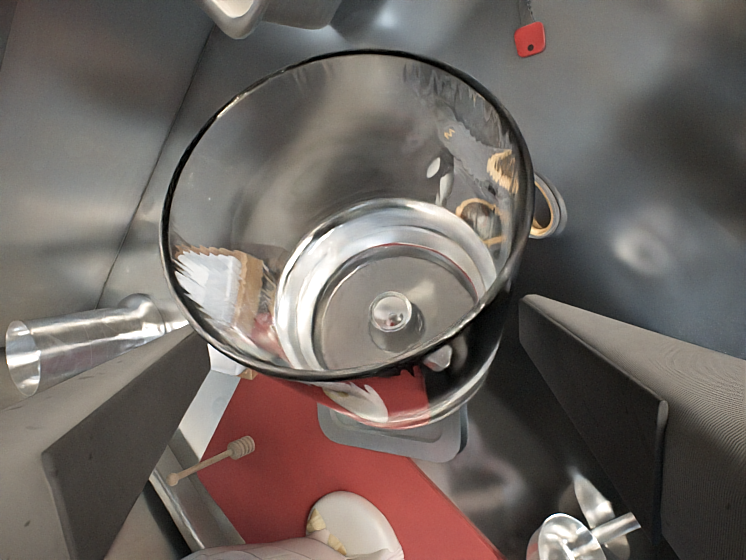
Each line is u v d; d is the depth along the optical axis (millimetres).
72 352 642
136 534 687
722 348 368
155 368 99
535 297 126
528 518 461
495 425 470
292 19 456
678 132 369
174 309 713
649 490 70
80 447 73
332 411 564
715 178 360
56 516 67
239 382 648
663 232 381
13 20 478
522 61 424
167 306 721
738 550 53
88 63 551
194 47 618
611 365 79
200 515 706
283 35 559
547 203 425
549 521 421
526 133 428
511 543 473
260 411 632
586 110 401
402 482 527
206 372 127
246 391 642
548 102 416
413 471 519
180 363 111
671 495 66
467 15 445
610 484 419
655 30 370
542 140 422
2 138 548
